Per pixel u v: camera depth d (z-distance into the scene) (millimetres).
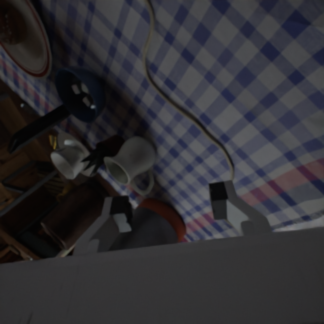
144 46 376
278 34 270
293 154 341
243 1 271
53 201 2159
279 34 270
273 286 101
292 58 276
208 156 433
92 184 748
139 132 503
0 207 1288
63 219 673
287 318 92
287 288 99
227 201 149
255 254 112
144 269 116
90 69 476
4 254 1836
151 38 358
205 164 449
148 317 101
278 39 273
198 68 347
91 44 436
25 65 571
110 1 365
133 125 500
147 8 338
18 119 1532
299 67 277
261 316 94
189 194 528
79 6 402
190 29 322
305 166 338
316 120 296
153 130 475
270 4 259
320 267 103
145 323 100
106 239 158
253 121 347
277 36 272
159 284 110
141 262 119
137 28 365
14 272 129
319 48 255
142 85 424
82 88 467
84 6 397
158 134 474
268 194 407
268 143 353
